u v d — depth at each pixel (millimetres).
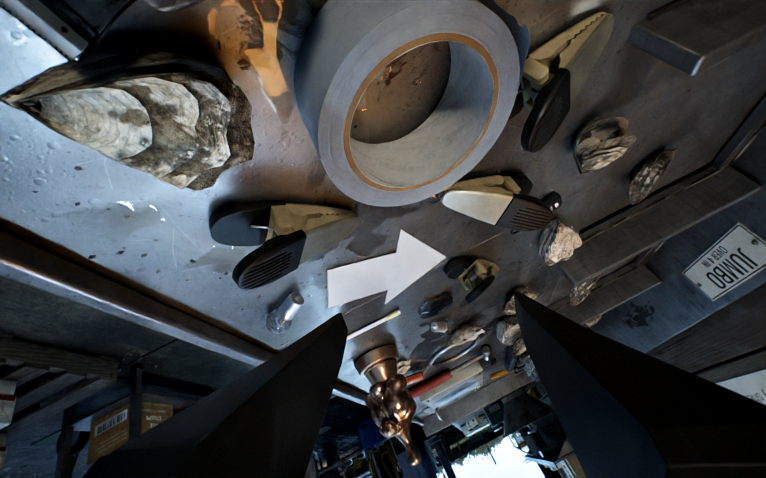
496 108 183
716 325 786
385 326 470
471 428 2450
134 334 1652
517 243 440
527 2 195
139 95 120
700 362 891
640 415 58
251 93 171
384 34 130
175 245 223
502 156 292
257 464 90
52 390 1519
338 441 5844
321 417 119
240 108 145
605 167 382
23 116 142
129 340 1670
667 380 66
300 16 155
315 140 159
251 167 203
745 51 351
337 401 3965
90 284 203
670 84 341
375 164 206
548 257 446
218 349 305
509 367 1038
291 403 105
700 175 543
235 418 84
